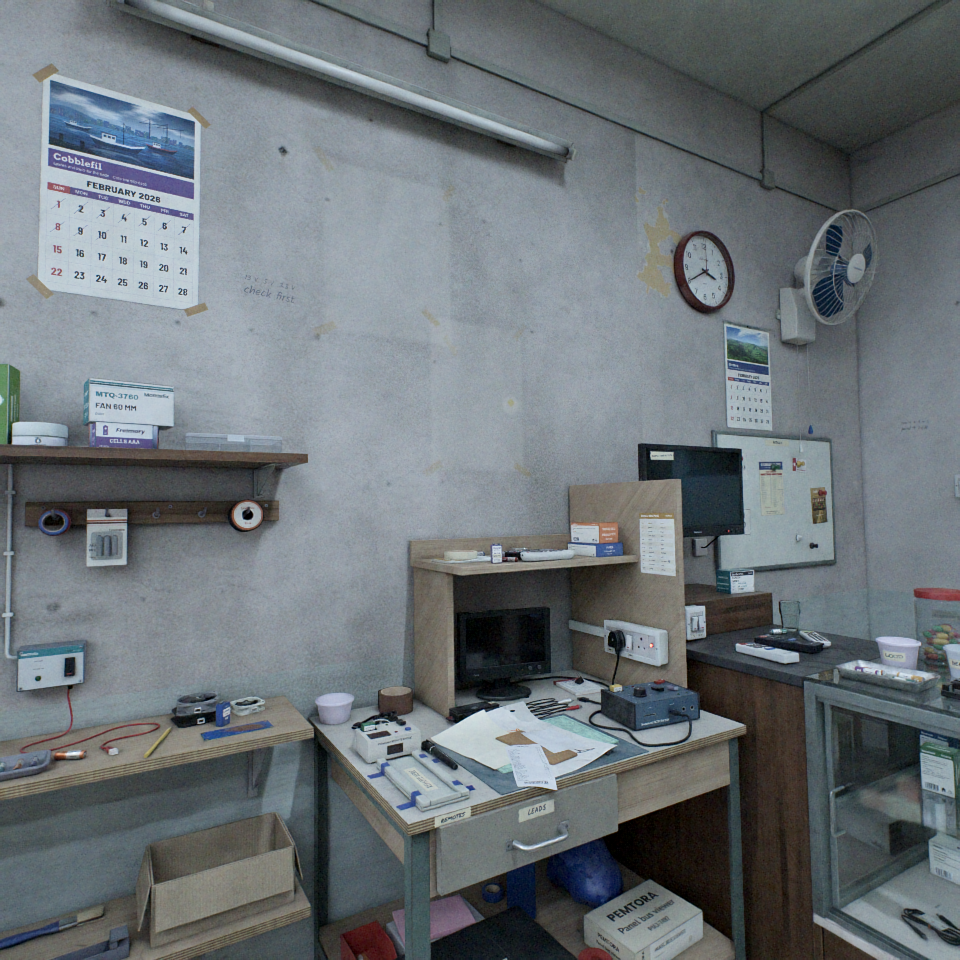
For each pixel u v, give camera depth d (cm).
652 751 125.6
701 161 233.1
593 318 202.5
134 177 136.7
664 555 158.8
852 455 275.4
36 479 125.4
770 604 194.3
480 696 161.2
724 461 199.7
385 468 163.4
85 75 133.1
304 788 149.2
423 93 165.3
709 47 217.3
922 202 259.2
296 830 147.8
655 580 161.4
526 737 131.1
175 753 112.9
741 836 149.2
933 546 254.3
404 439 166.6
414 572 164.2
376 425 162.7
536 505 187.5
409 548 165.9
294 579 150.2
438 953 126.9
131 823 131.0
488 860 104.3
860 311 280.2
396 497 164.6
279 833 137.5
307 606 151.5
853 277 233.2
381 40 168.6
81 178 131.7
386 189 167.3
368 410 161.8
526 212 190.7
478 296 180.5
